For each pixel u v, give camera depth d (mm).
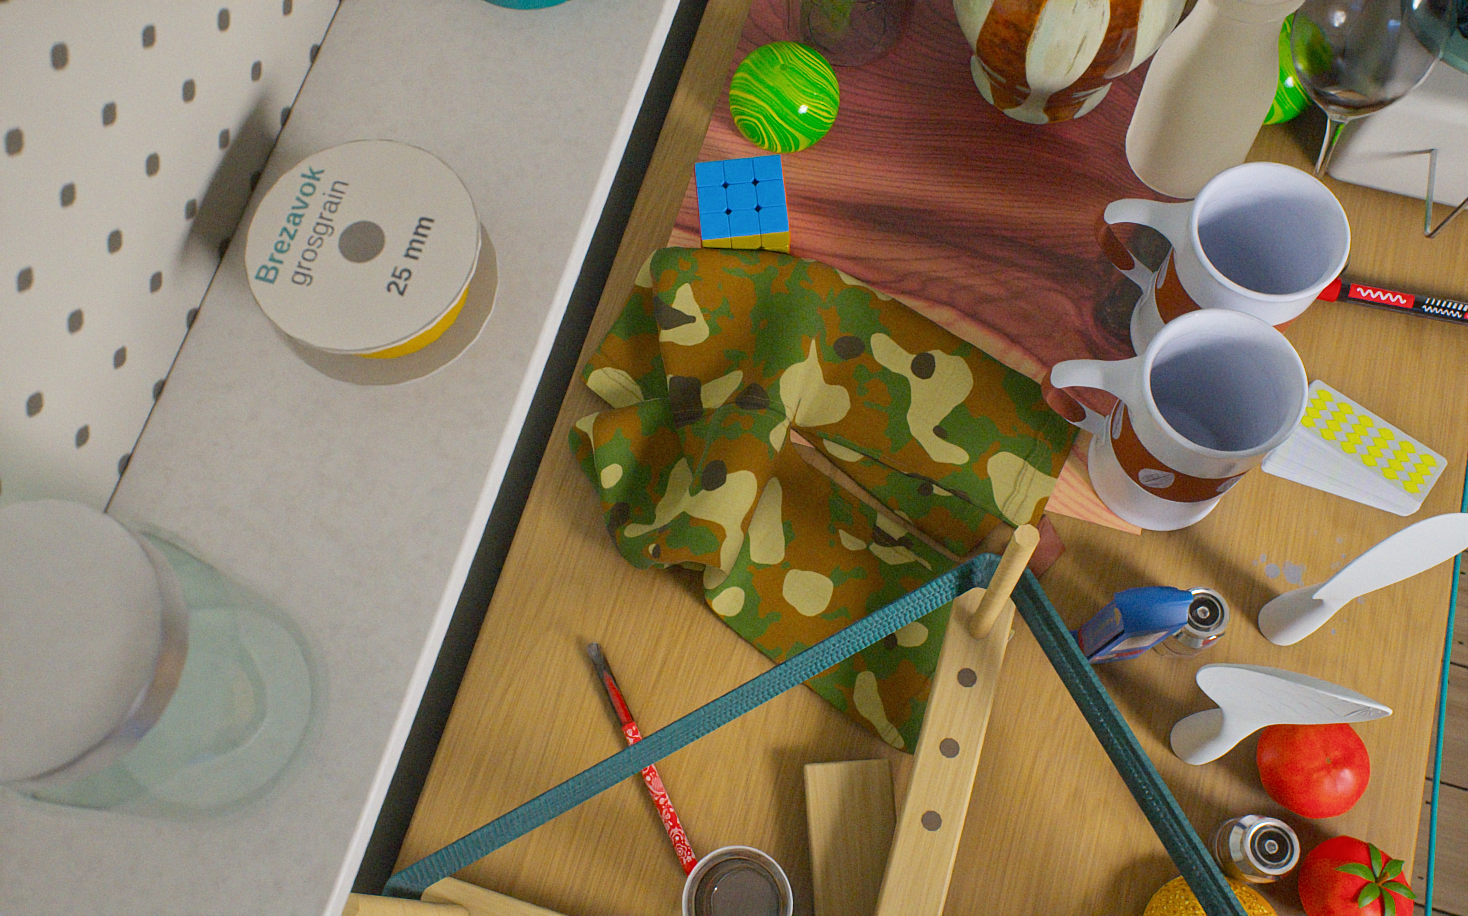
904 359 851
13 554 300
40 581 298
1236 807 760
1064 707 783
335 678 391
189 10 388
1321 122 899
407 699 389
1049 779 770
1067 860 755
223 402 421
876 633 717
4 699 289
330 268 403
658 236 896
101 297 383
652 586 818
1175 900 720
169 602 298
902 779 774
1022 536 623
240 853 376
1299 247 769
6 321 347
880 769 759
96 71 356
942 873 712
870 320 856
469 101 453
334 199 411
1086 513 819
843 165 905
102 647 292
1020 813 764
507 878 766
